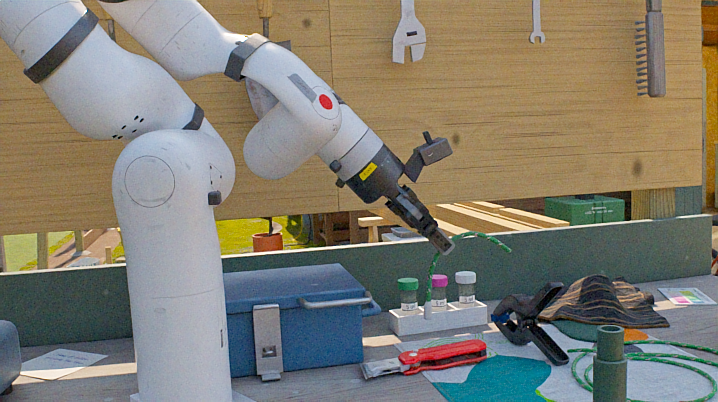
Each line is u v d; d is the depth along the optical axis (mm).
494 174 1177
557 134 1196
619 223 1235
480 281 1182
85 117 625
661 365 829
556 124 1194
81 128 636
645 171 1244
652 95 1160
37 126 1008
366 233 5117
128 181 612
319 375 865
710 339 915
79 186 1030
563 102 1193
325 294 873
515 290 1199
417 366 861
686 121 1253
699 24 1240
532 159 1190
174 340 634
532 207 4224
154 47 757
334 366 896
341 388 818
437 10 1127
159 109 704
